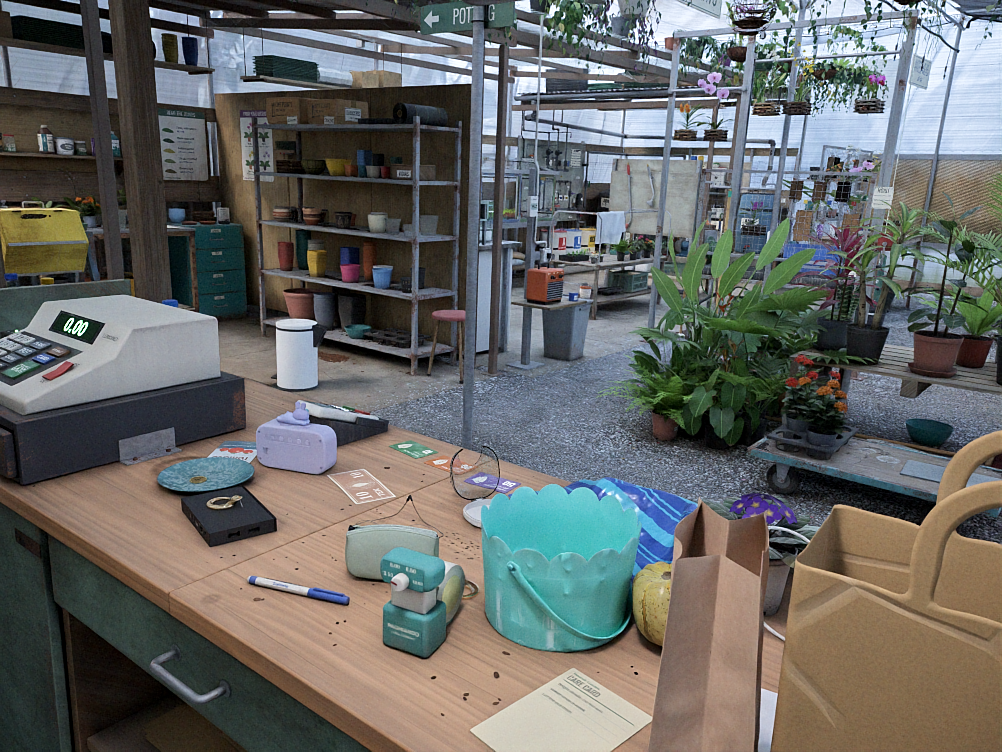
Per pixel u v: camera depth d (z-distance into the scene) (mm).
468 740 739
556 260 8180
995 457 4278
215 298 7145
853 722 545
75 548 1123
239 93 7101
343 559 1064
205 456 1414
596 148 12472
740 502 966
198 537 1112
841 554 654
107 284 2025
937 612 501
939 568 495
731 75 8459
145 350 1403
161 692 1450
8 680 1457
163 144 7048
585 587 853
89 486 1271
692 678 604
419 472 1375
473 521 1168
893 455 3734
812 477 3983
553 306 5557
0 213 4114
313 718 853
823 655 548
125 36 1980
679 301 4657
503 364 6027
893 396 5547
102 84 3274
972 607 605
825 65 8722
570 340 6152
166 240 2152
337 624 914
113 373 1367
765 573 609
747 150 11850
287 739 894
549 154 11258
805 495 3752
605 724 765
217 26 6945
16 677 1428
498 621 903
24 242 4148
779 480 3716
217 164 7543
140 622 1080
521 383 5526
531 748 730
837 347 4486
